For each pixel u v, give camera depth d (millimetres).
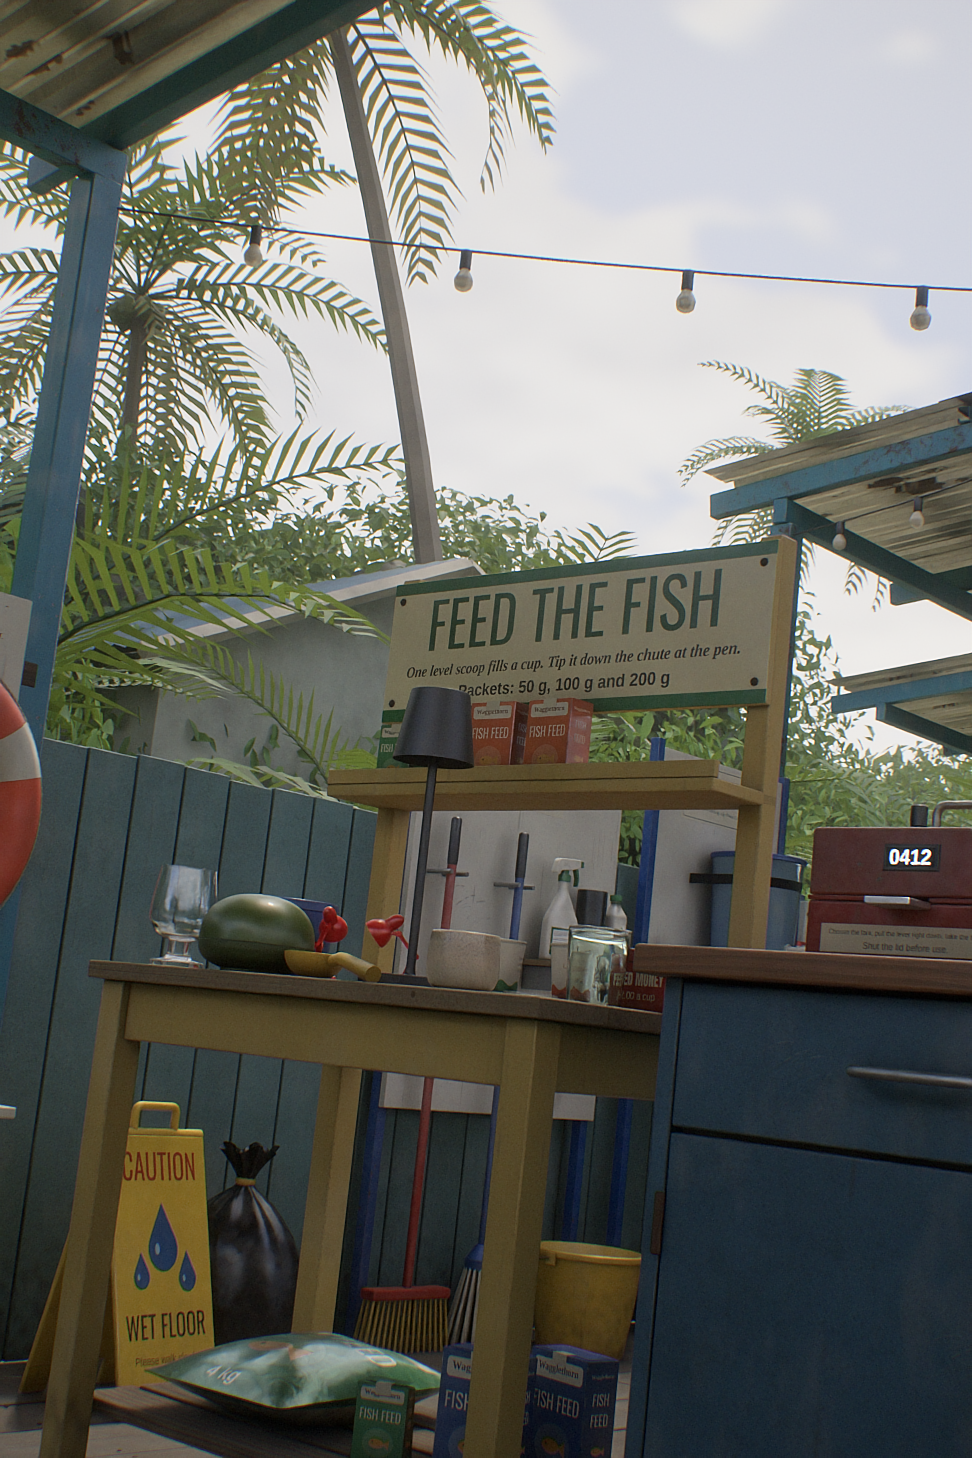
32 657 3735
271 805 4256
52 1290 3427
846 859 1958
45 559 3766
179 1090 4026
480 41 24434
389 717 2843
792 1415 1681
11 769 3555
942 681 8112
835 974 1707
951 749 9209
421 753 2322
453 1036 2071
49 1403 2398
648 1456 1773
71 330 3832
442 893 4545
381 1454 2188
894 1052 1683
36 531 3769
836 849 1968
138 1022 2445
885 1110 1677
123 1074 2459
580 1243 4722
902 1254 1640
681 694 2477
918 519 5071
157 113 3838
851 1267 1670
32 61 3887
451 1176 4652
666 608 2522
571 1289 4453
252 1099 4178
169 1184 3523
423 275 25123
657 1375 1784
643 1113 5244
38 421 3844
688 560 2513
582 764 2440
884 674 8308
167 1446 3142
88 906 3865
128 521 25161
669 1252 1802
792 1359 1692
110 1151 2439
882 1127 1676
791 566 2443
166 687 13090
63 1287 2424
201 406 26407
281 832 4268
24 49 3849
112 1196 2439
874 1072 1646
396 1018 2135
